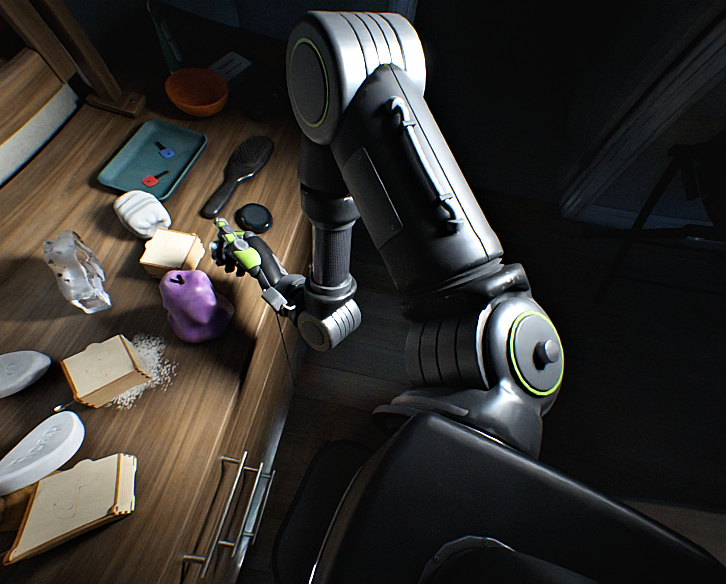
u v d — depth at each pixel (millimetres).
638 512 214
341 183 374
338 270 466
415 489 205
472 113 2304
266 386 876
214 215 751
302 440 1394
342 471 1135
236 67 925
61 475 509
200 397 605
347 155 304
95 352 577
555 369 280
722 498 1455
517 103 2377
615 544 204
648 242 1807
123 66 928
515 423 246
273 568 1024
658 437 1519
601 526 206
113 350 580
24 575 512
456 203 282
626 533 207
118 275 688
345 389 1490
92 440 568
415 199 280
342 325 520
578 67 2500
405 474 208
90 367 567
